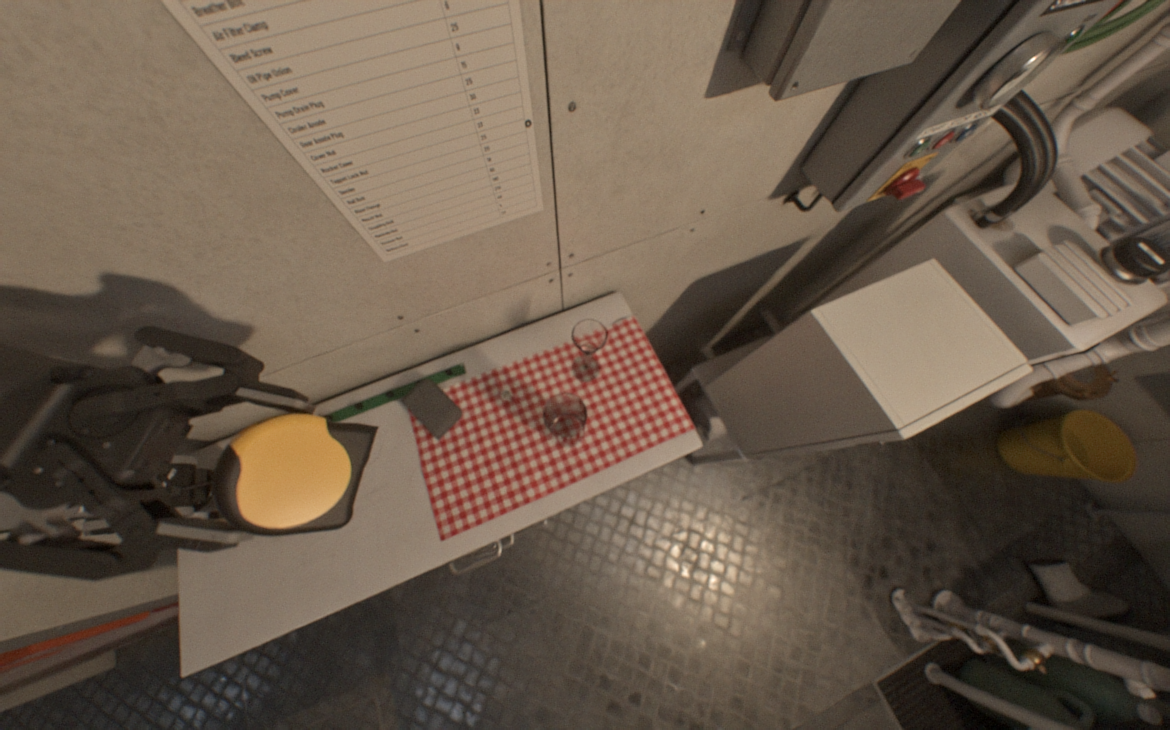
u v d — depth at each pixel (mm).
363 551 508
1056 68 586
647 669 1192
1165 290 725
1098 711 966
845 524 1356
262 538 514
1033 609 1220
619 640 1223
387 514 527
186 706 1145
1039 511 1367
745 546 1330
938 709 1144
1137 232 756
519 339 633
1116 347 739
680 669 1191
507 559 1316
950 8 289
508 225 412
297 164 263
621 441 565
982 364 547
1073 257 537
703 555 1319
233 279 327
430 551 508
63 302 278
